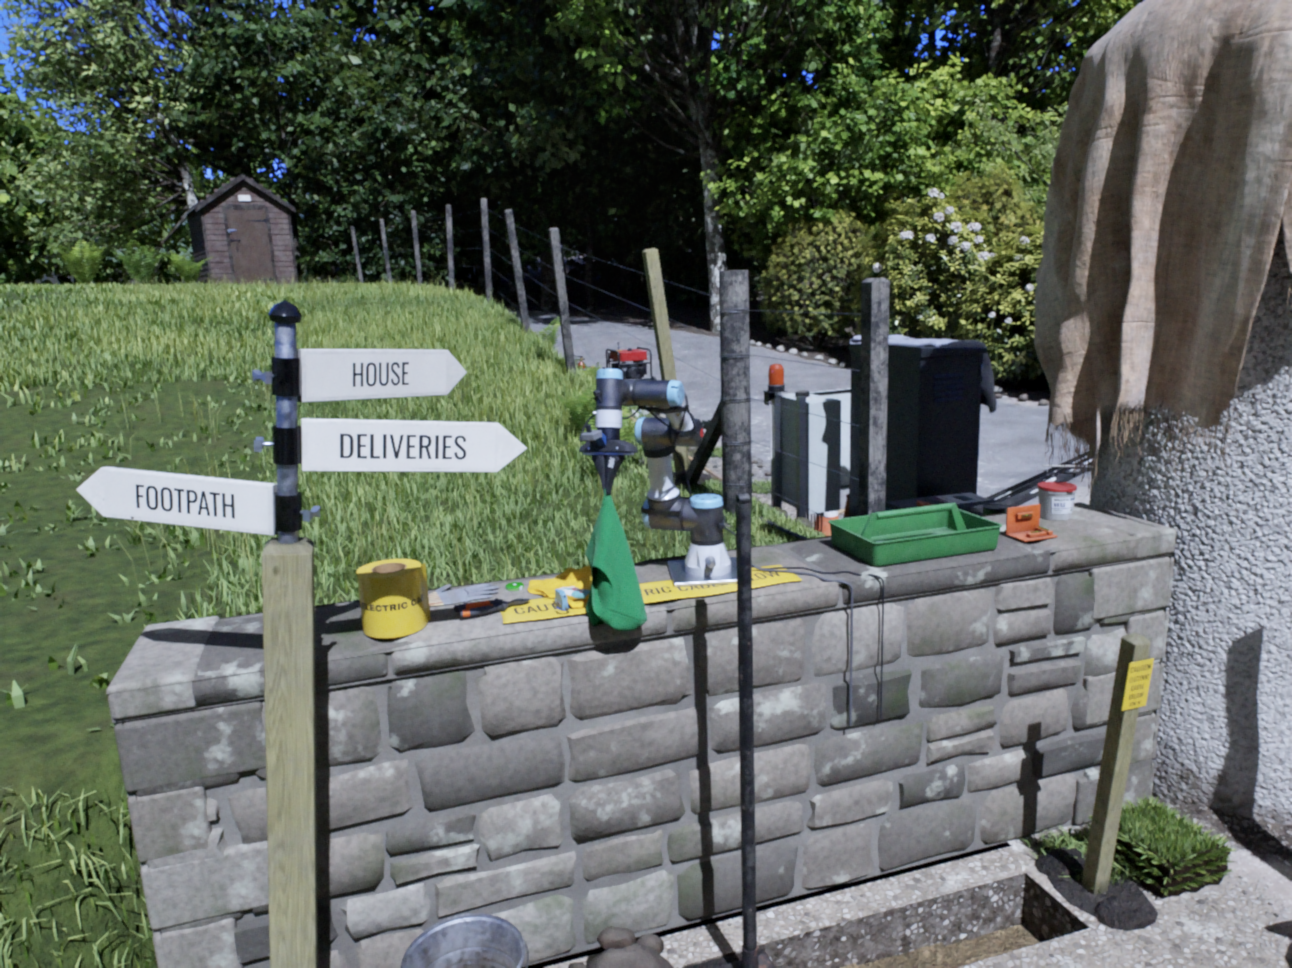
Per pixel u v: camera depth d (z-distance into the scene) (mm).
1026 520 2749
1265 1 2316
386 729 2128
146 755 1954
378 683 2100
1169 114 2530
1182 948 2341
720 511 2425
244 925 2108
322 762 2079
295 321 1660
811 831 2568
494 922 2180
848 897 2583
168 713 1959
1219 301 2486
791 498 5020
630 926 2430
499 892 2289
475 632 2153
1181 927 2415
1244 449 2643
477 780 2204
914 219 15055
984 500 3918
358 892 2188
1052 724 2747
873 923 2520
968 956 2574
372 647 2098
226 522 1759
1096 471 3054
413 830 2182
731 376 4477
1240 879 2593
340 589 3554
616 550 2148
